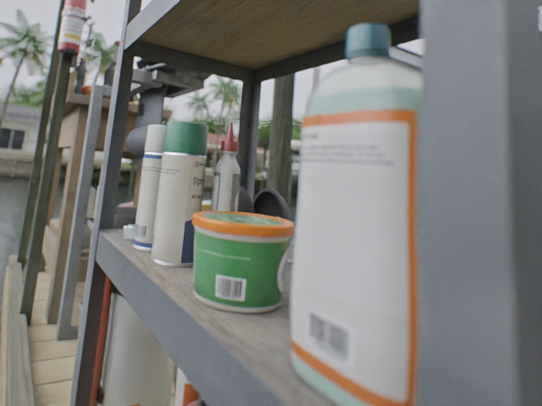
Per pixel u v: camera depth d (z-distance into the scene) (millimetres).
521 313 138
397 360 206
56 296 1437
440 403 151
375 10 569
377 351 211
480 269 146
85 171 1393
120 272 552
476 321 145
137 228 608
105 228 744
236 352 287
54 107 1500
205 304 382
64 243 1467
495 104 151
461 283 152
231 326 334
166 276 466
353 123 247
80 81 1760
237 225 369
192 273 490
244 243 369
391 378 206
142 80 1150
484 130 153
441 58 173
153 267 501
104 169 738
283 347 303
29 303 1395
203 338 321
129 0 778
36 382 1054
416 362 205
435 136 170
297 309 266
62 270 1455
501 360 136
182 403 692
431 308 160
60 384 1055
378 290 216
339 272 238
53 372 1109
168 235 520
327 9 581
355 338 222
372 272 221
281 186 3403
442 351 154
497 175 146
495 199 146
